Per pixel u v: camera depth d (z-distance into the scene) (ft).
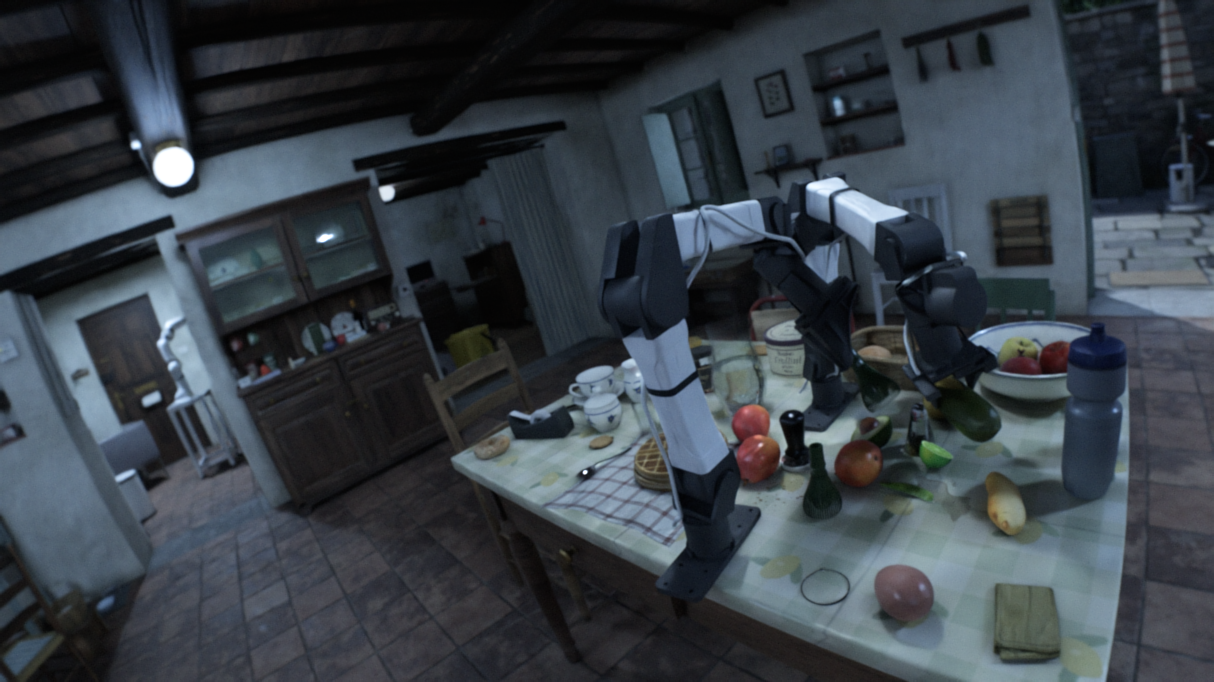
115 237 8.257
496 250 22.263
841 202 2.310
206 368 9.654
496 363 6.267
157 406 17.053
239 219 9.174
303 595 6.997
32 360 7.309
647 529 2.622
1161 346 6.363
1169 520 3.656
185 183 8.432
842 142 11.236
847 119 11.443
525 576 4.454
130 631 6.664
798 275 2.342
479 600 6.141
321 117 10.218
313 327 10.588
